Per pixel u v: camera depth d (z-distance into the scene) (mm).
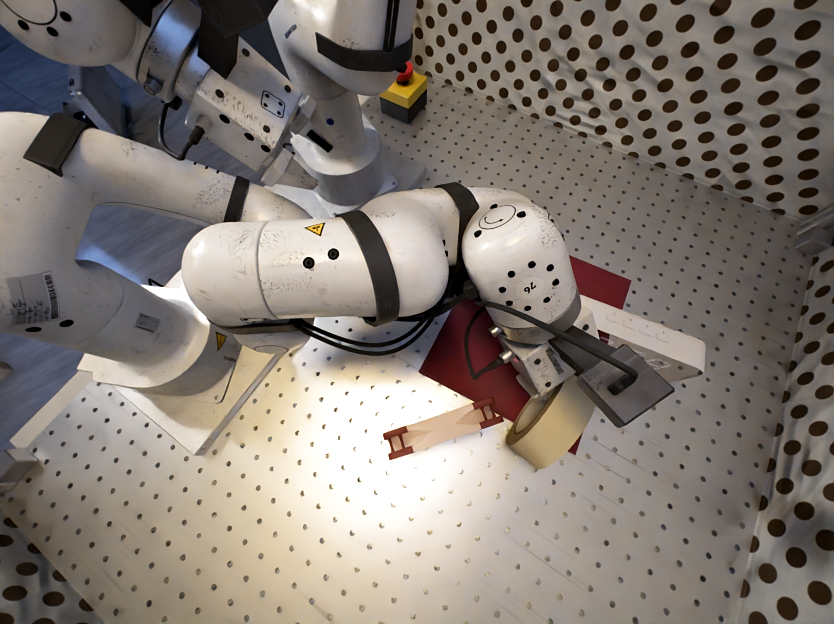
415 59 686
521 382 361
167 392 403
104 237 1567
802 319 476
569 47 525
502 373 457
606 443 424
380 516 398
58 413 455
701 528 387
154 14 234
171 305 376
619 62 505
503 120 648
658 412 436
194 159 1745
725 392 444
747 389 445
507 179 590
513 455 420
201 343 388
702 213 558
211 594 373
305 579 376
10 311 230
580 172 593
